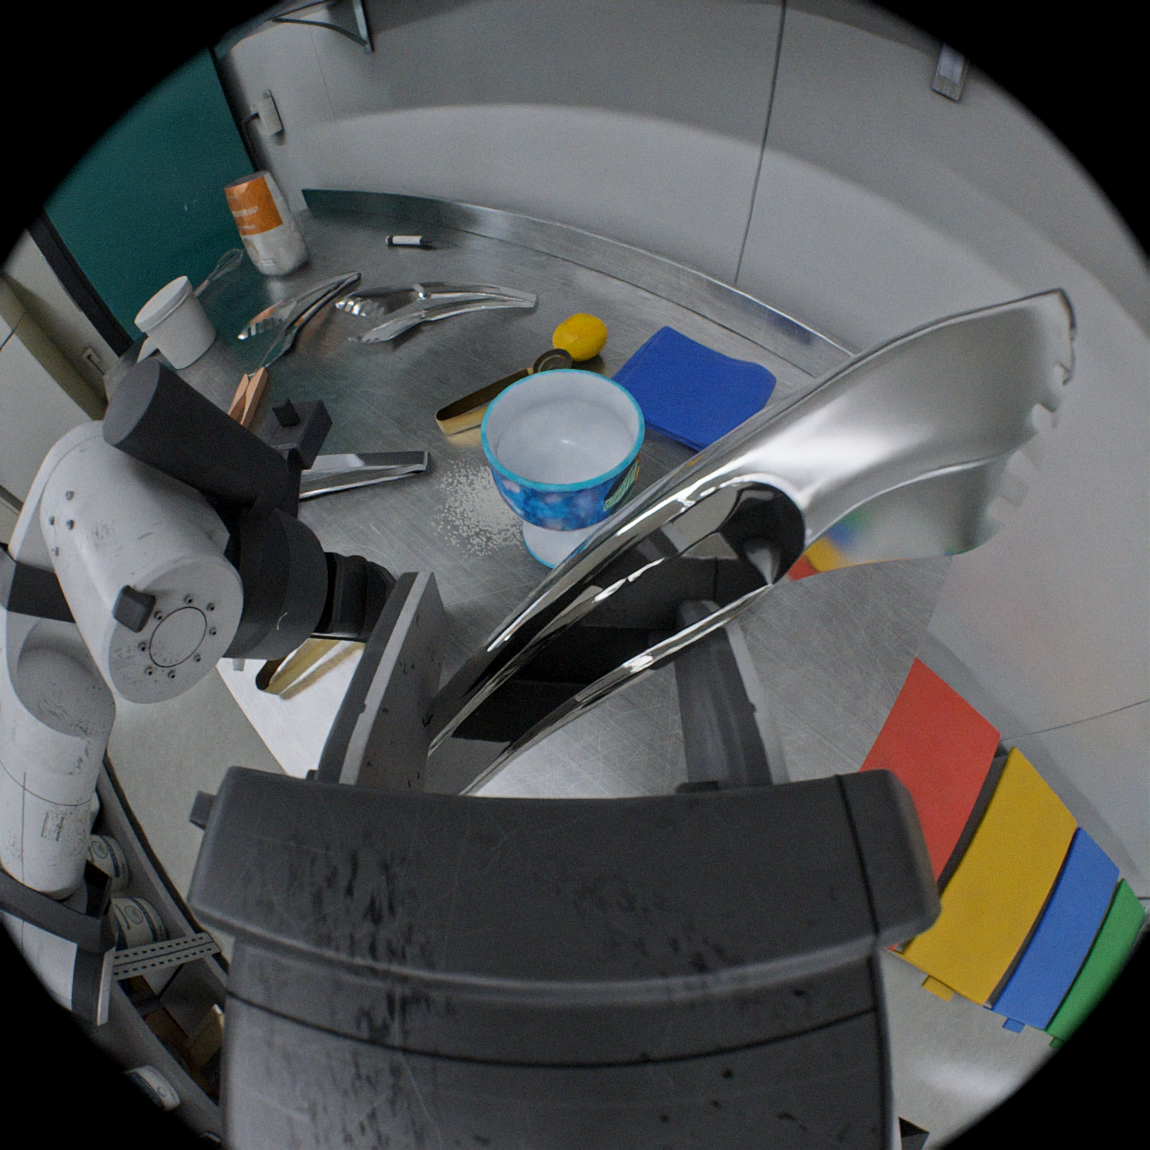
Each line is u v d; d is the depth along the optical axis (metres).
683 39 0.232
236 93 0.503
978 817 0.556
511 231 0.593
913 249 0.307
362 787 0.052
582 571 0.081
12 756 0.083
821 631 0.380
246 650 0.198
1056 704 0.536
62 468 0.101
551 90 0.368
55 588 0.120
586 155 0.450
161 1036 0.636
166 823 1.069
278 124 0.594
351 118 0.536
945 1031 0.719
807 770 0.339
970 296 0.297
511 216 0.564
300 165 0.741
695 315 0.531
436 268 0.600
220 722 1.206
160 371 0.104
